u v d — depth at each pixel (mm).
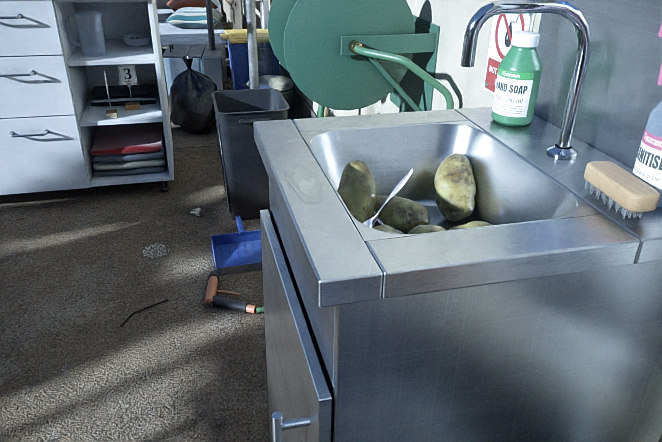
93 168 2641
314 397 600
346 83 1431
